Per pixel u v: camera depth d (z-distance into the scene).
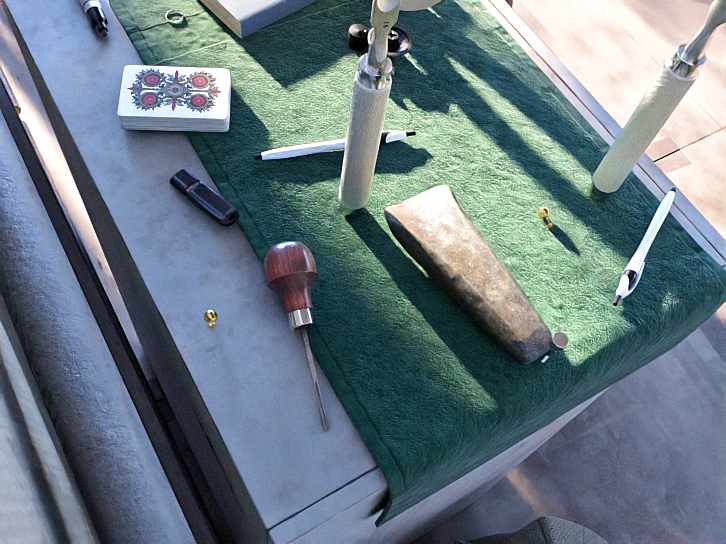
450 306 0.536
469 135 0.623
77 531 0.413
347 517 0.492
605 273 0.567
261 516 0.450
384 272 0.544
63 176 1.646
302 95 0.624
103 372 0.387
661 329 0.551
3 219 0.421
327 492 0.462
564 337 0.490
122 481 0.355
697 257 0.584
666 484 1.442
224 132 0.594
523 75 0.668
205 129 0.590
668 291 0.563
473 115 0.635
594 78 2.011
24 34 0.629
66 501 0.421
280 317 0.520
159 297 0.517
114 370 0.396
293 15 0.673
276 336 0.512
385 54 0.421
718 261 0.591
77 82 0.608
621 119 1.942
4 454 0.321
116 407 0.377
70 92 0.602
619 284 0.563
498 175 0.604
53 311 0.396
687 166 1.883
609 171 0.567
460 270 0.515
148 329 0.787
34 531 0.311
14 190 0.434
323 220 0.561
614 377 0.593
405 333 0.520
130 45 0.637
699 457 1.479
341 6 0.687
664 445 1.484
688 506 1.424
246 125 0.600
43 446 0.429
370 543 0.805
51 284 0.405
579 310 0.547
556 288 0.555
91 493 0.356
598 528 1.382
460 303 0.520
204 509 0.836
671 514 1.412
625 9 2.179
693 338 1.621
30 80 1.776
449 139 0.618
